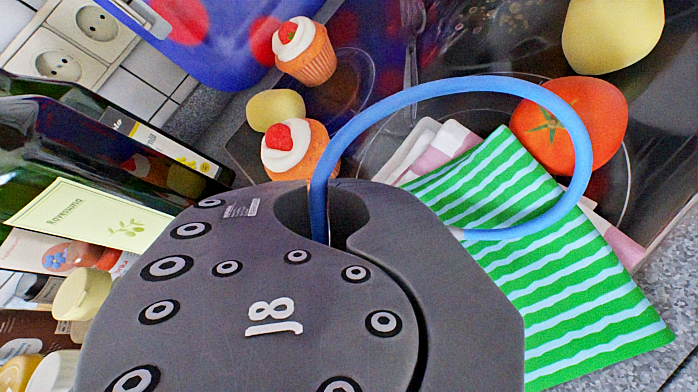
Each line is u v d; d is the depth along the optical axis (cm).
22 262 35.3
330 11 49.6
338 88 40.5
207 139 52.0
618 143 19.7
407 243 6.8
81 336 35.7
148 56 46.2
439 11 37.2
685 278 19.0
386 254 6.3
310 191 14.3
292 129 30.5
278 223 7.7
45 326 39.0
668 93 22.8
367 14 43.8
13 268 35.0
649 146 22.0
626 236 20.1
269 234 7.2
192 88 51.5
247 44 48.6
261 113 38.8
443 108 31.4
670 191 20.5
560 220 20.4
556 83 21.0
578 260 19.9
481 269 5.9
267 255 6.3
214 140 50.8
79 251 34.2
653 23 21.7
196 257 6.3
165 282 5.5
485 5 34.1
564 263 20.3
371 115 15.4
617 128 19.3
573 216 20.1
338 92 40.1
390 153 32.3
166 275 5.7
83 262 34.3
